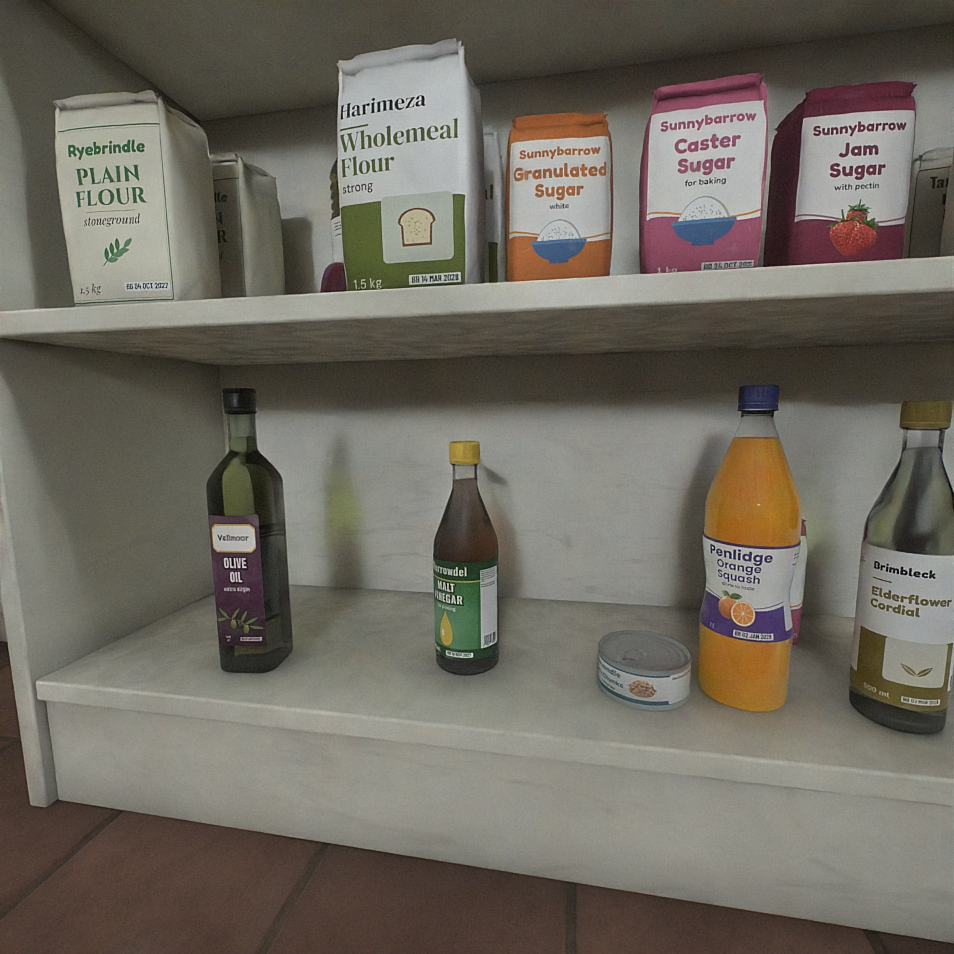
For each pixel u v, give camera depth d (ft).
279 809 1.611
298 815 1.600
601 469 2.275
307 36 1.861
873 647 1.402
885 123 1.266
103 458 1.937
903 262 1.084
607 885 1.433
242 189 1.891
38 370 1.700
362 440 2.470
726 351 2.117
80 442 1.847
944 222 1.278
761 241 2.040
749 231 1.248
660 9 1.752
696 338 1.754
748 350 2.101
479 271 1.505
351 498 2.521
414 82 1.365
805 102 1.301
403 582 2.528
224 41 1.882
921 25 1.838
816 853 1.311
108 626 1.969
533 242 1.415
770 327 1.533
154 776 1.688
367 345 1.849
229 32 1.837
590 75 2.076
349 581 2.583
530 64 2.023
